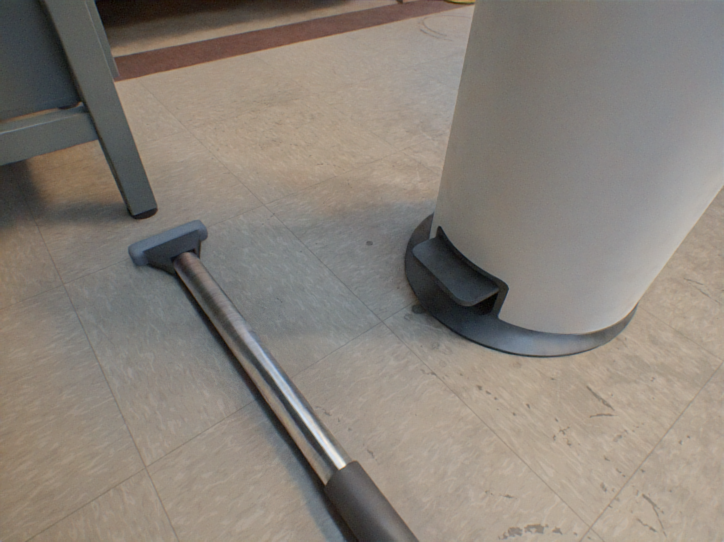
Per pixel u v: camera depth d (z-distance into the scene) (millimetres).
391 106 1023
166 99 998
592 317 540
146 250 622
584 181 411
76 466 440
